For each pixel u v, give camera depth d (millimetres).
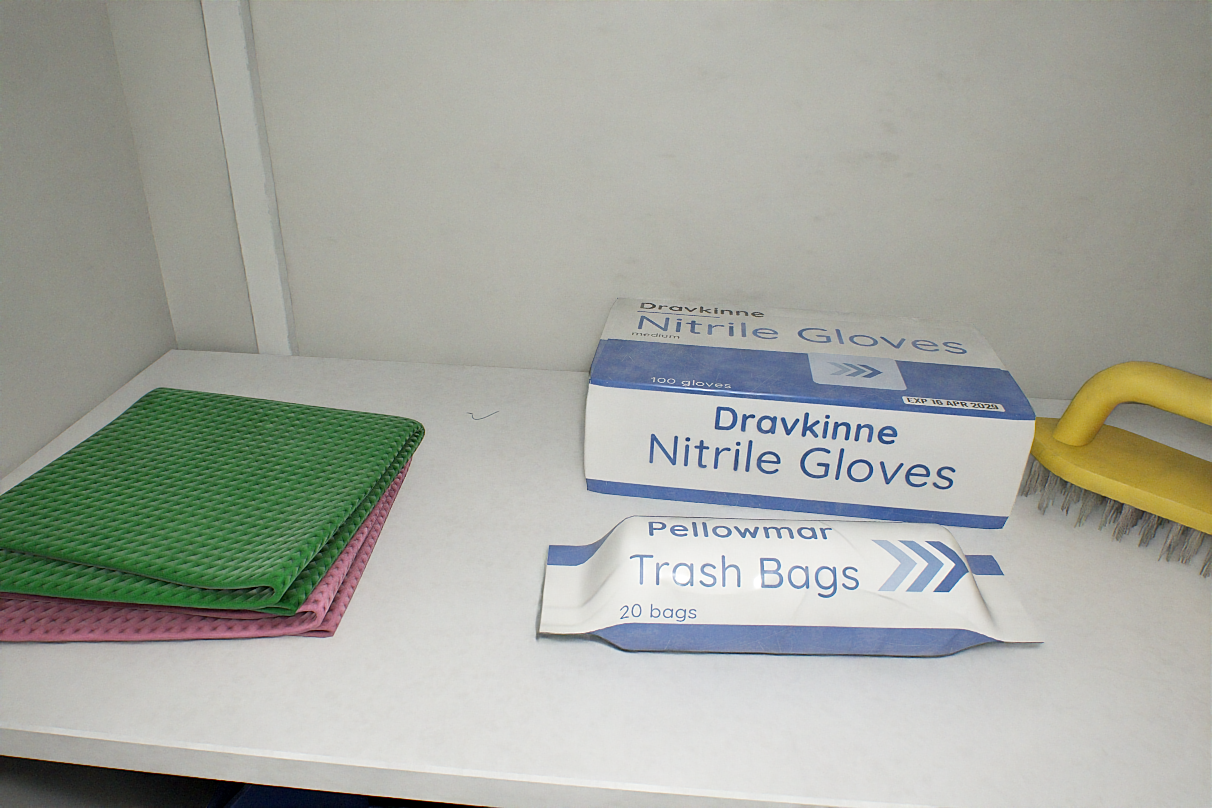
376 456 402
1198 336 542
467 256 557
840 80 489
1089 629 355
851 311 553
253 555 332
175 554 334
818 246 535
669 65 493
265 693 313
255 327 578
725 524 328
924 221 523
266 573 315
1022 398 403
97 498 367
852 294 548
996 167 504
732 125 506
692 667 332
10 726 296
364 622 349
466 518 417
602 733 302
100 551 334
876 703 317
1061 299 538
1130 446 422
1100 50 470
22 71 438
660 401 409
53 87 462
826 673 330
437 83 508
